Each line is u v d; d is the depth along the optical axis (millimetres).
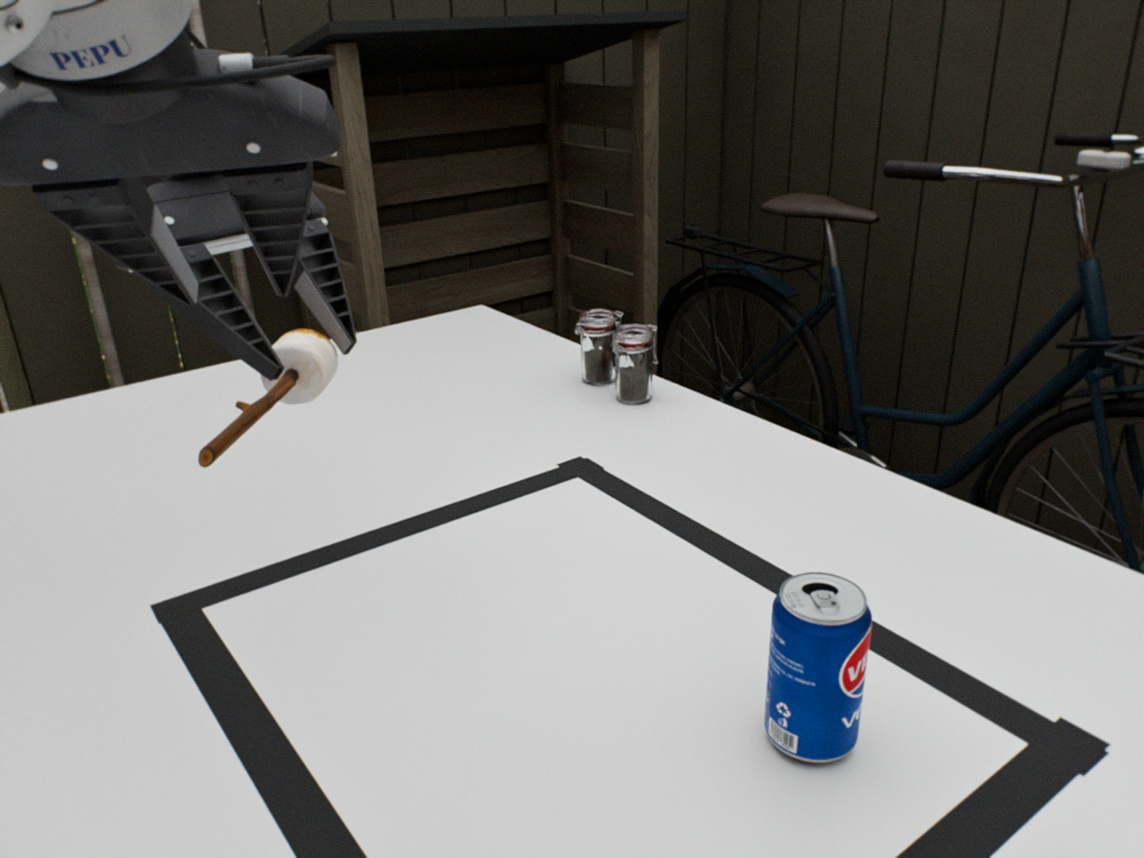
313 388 617
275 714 684
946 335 2398
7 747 661
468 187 2363
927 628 754
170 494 1014
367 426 1169
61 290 1908
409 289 2355
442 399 1245
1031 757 621
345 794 610
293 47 1750
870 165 2450
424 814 593
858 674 592
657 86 2123
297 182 435
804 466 1029
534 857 560
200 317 587
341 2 2058
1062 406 2193
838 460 1040
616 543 891
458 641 757
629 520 931
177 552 901
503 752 641
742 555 864
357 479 1033
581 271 2538
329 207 1905
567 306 2643
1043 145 2073
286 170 429
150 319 2029
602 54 2515
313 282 642
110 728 675
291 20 2007
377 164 2201
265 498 998
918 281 2424
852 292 2608
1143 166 1676
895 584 813
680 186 2818
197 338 2103
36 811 605
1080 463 2194
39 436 1172
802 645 580
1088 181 1578
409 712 681
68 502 1004
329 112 416
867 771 615
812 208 2119
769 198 2767
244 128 400
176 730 671
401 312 2363
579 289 2569
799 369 2850
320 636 769
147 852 572
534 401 1228
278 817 594
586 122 2348
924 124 2292
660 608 791
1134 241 1967
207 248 612
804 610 585
